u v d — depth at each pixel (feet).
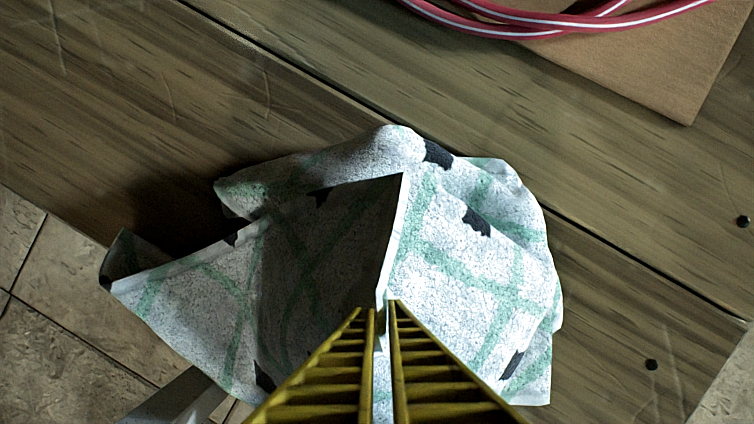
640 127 0.879
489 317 0.735
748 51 0.856
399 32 0.909
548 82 0.889
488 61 0.897
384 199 0.585
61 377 4.065
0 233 4.052
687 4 0.825
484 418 0.287
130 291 0.892
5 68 0.981
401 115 0.916
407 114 0.915
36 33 0.972
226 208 0.926
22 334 4.078
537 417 0.920
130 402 4.021
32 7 0.970
